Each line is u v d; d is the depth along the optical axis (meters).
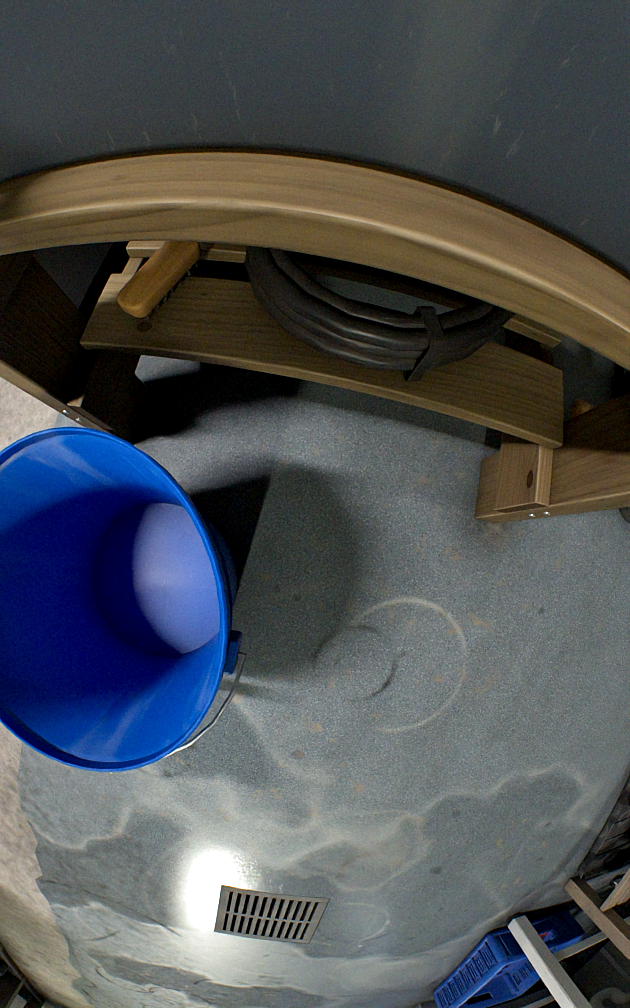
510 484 0.393
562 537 0.522
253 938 0.427
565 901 0.460
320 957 0.426
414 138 0.063
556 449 0.338
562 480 0.321
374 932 0.441
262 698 0.479
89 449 0.274
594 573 0.522
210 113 0.061
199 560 0.482
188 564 0.480
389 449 0.516
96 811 0.441
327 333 0.273
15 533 0.308
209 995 0.382
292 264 0.257
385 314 0.256
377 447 0.515
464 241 0.079
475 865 0.467
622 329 0.082
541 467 0.340
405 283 0.328
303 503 0.503
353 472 0.510
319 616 0.493
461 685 0.495
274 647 0.486
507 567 0.513
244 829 0.457
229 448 0.503
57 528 0.374
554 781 0.489
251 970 0.410
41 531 0.348
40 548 0.355
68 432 0.246
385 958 0.431
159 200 0.076
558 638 0.510
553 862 0.472
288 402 0.513
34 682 0.283
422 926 0.447
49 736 0.237
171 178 0.076
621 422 0.242
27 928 0.364
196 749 0.466
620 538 0.530
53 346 0.270
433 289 0.329
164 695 0.344
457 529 0.513
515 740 0.492
